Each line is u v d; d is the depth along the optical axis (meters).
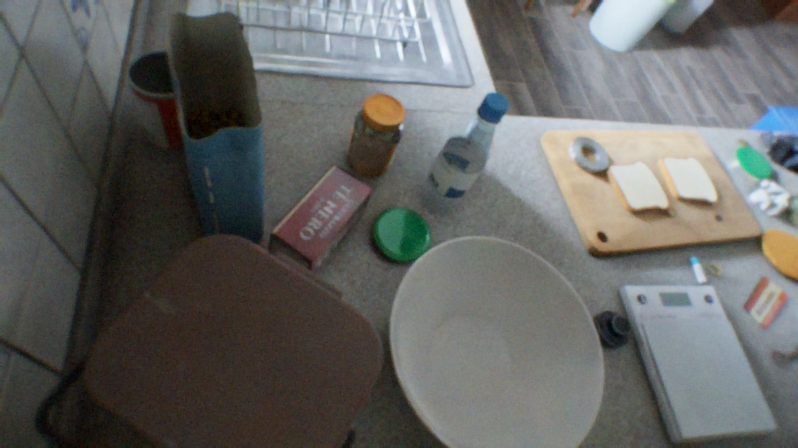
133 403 0.304
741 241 0.824
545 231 0.718
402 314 0.521
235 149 0.408
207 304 0.348
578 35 2.705
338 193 0.569
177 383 0.317
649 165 0.837
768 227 0.864
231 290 0.358
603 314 0.639
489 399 0.548
